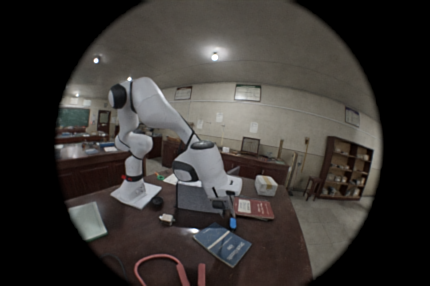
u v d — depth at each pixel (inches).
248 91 118.96
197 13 30.58
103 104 200.74
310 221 53.88
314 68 53.12
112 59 55.40
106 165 43.84
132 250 8.66
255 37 46.13
